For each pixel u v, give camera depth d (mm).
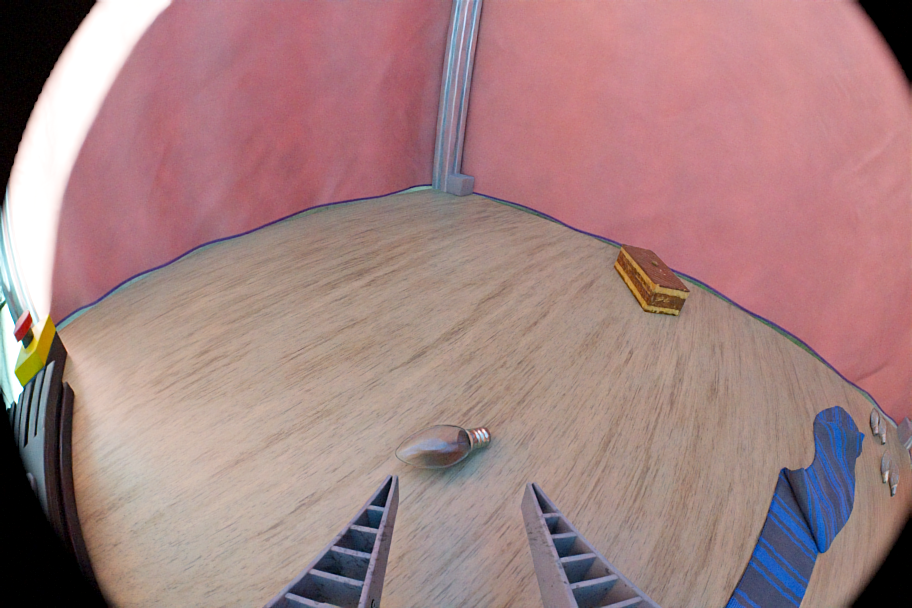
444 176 552
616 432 165
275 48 235
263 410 143
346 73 341
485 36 412
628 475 139
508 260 344
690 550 94
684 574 82
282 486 110
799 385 201
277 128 309
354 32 304
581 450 154
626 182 399
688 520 110
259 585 63
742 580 64
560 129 428
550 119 433
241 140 269
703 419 173
